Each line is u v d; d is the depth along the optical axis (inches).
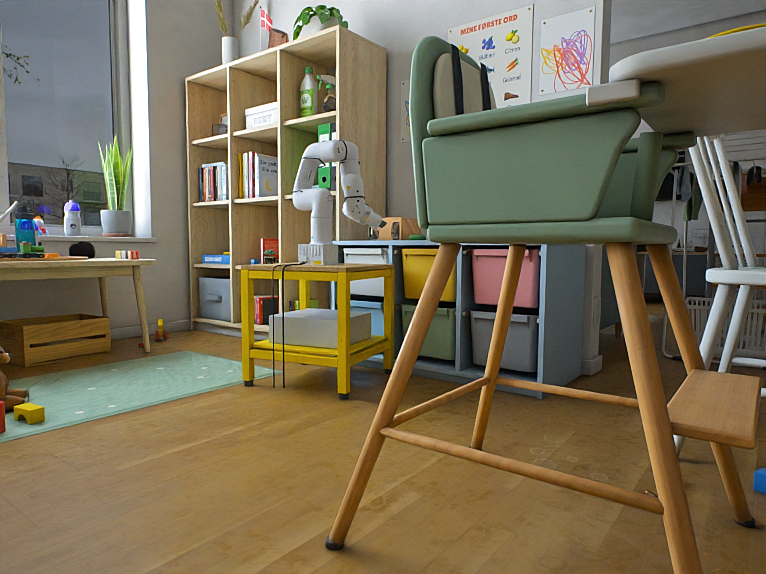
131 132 117.72
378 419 33.11
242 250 113.40
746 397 28.69
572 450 50.45
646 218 30.36
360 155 95.56
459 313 74.15
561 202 27.35
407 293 81.19
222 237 127.16
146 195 115.32
